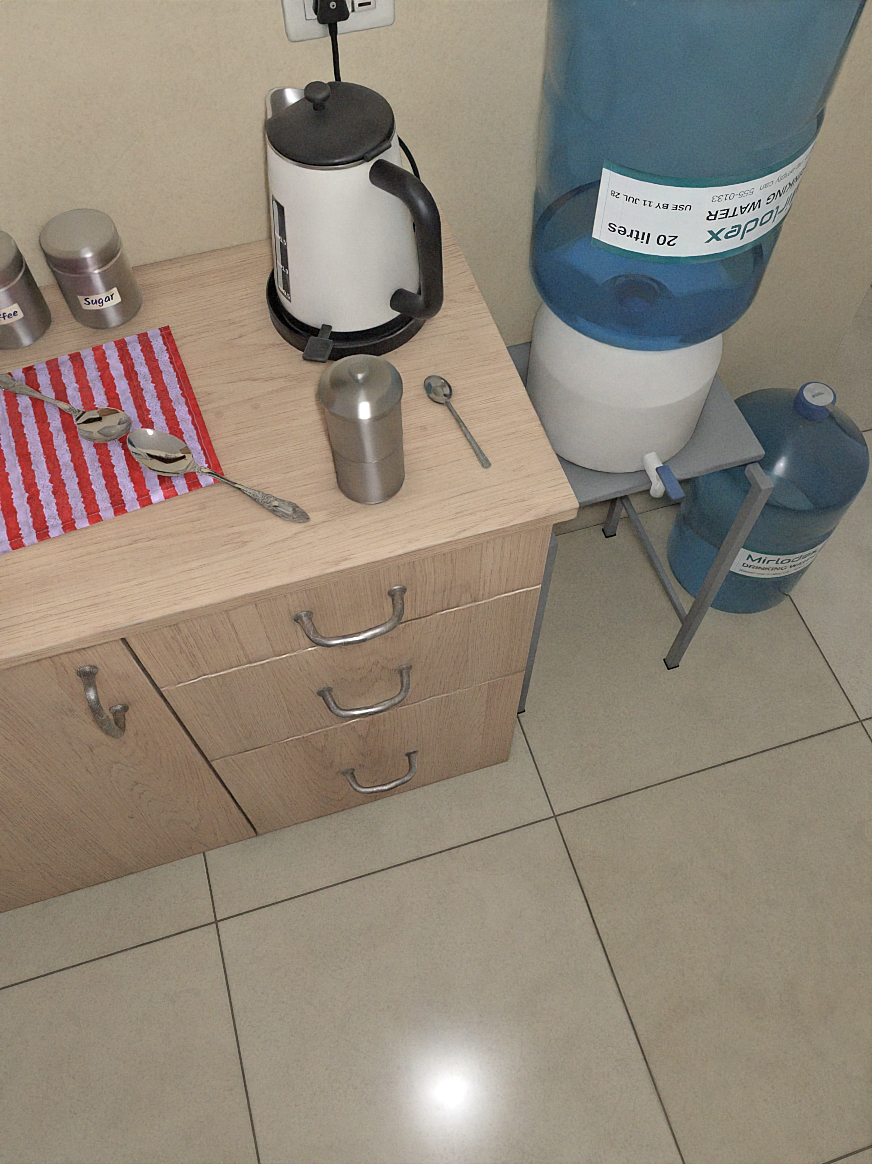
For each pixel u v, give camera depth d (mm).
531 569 998
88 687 889
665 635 1771
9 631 821
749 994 1457
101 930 1512
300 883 1547
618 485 1213
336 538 867
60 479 898
